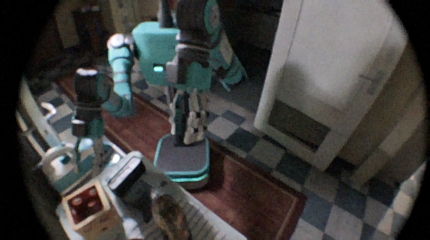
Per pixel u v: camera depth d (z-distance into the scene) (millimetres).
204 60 322
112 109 560
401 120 1176
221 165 1729
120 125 2027
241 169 1712
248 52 4019
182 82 316
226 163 1750
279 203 1485
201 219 527
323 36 1211
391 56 957
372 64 1057
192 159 1437
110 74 2898
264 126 2046
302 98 1558
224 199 1482
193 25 300
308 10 1199
